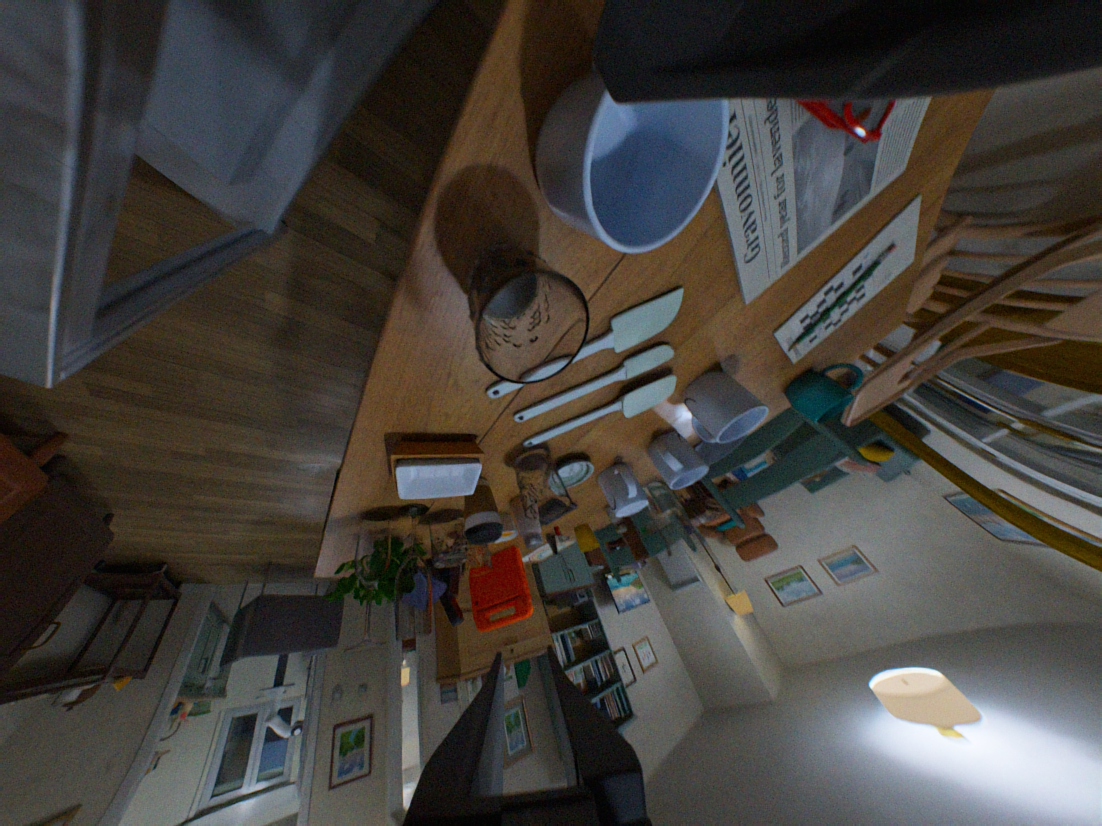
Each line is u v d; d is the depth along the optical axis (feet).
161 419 3.068
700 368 1.274
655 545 3.351
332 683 7.307
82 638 5.002
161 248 1.948
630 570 11.971
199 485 4.095
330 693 7.131
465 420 1.147
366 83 1.406
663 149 0.483
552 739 6.337
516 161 0.553
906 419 6.272
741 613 10.210
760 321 1.123
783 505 11.905
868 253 0.945
